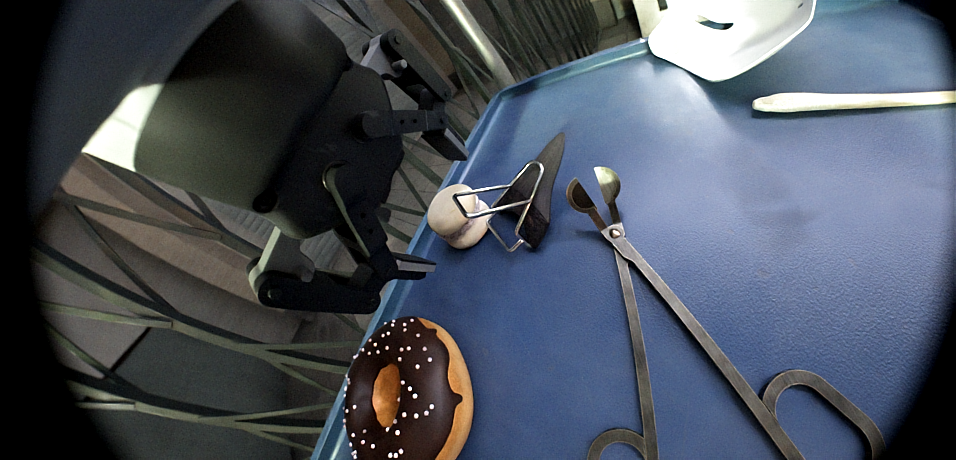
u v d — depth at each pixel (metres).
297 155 0.064
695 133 0.121
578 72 0.257
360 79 0.083
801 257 0.054
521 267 0.143
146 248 0.750
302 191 0.066
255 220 1.581
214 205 1.309
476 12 2.436
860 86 0.055
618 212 0.119
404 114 0.102
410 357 0.098
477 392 0.102
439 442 0.068
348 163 0.082
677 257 0.091
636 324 0.083
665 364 0.068
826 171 0.059
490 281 0.149
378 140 0.096
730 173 0.094
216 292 1.260
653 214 0.112
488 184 0.223
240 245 0.247
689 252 0.089
